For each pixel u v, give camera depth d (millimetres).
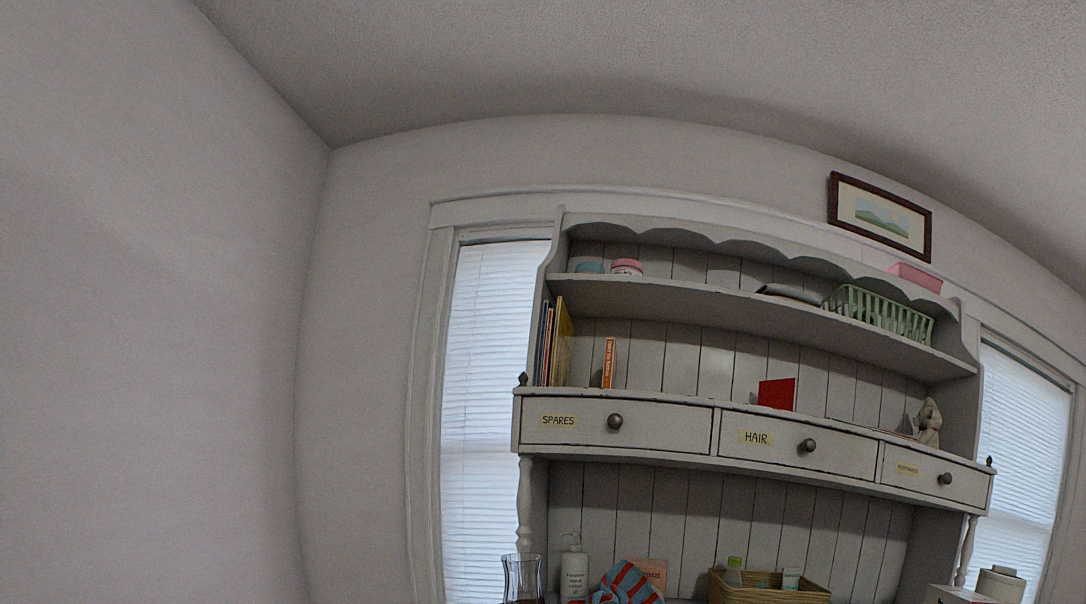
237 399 657
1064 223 595
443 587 1169
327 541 1061
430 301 839
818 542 1074
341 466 988
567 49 421
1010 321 928
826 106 543
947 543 917
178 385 459
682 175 771
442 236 765
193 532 598
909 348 727
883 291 795
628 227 654
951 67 312
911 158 639
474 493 1086
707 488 1003
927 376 864
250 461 765
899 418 963
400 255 779
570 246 754
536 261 861
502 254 836
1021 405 1077
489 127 639
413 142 618
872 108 506
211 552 668
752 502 1023
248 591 823
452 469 1051
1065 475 1171
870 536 1079
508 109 601
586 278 632
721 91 556
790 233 841
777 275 812
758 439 695
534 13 314
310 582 1099
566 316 722
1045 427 1108
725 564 1076
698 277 809
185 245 334
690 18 342
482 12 291
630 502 1001
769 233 841
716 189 794
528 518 734
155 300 327
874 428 755
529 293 898
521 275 874
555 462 951
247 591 819
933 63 320
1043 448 1135
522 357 959
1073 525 1256
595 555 1040
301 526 1031
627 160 740
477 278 860
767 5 291
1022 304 915
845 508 1045
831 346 845
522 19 325
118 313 265
